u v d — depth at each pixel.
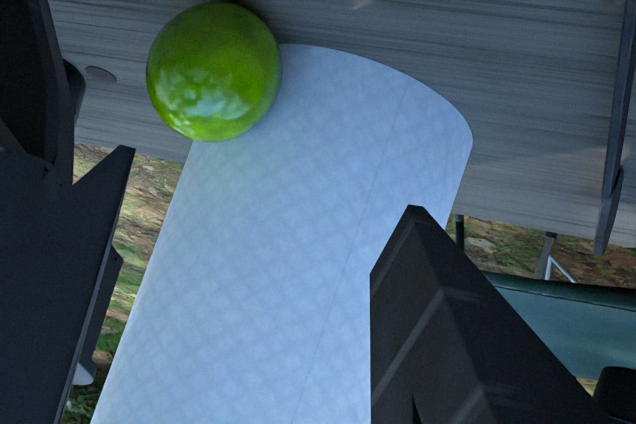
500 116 0.475
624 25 0.343
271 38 0.446
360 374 0.465
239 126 0.448
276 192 0.462
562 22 0.391
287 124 0.468
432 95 0.473
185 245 0.478
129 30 0.521
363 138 0.463
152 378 0.464
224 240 0.465
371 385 0.109
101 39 0.542
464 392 0.089
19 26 0.242
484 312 0.094
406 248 0.104
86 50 0.562
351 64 0.467
